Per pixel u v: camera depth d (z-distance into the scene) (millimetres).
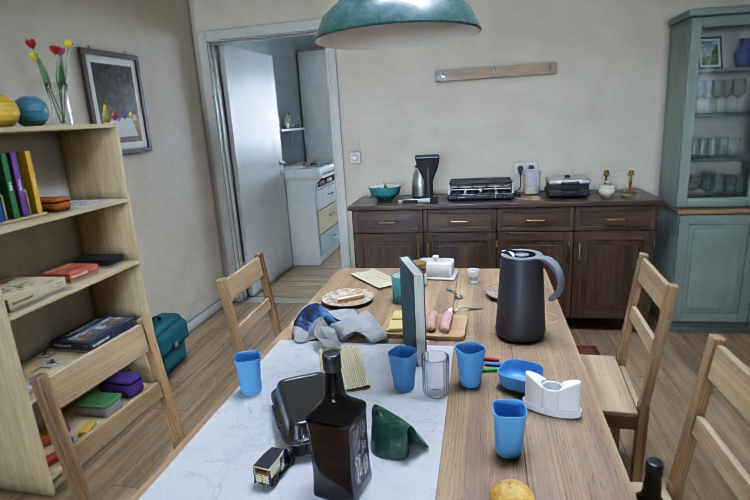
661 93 3159
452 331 1526
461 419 1109
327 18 1067
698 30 2740
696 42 2757
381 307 1800
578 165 3373
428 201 3217
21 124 2081
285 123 5117
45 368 2182
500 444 962
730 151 3140
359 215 3312
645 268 1737
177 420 1539
